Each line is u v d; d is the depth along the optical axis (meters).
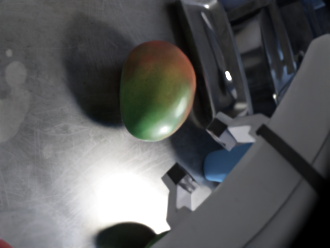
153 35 0.383
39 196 0.249
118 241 0.273
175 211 0.117
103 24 0.342
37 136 0.265
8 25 0.281
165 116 0.256
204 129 0.393
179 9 0.416
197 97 0.401
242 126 0.117
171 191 0.132
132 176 0.305
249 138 0.121
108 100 0.315
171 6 0.427
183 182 0.134
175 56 0.271
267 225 0.063
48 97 0.282
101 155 0.293
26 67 0.279
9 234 0.224
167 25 0.407
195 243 0.085
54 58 0.296
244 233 0.069
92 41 0.326
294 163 0.063
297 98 0.083
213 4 0.483
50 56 0.295
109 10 0.353
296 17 0.997
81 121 0.292
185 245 0.089
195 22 0.453
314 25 1.149
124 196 0.293
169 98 0.255
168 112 0.255
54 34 0.304
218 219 0.085
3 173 0.240
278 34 0.655
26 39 0.286
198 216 0.096
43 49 0.293
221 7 0.476
